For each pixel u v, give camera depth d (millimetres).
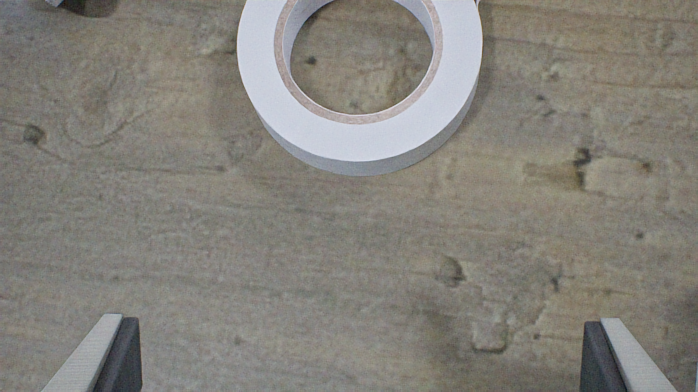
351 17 326
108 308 313
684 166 311
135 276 315
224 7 329
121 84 326
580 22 321
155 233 317
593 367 150
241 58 308
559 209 311
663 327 303
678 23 319
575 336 304
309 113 304
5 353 313
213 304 312
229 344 309
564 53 320
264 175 318
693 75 316
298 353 308
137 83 326
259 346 309
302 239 314
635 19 320
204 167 320
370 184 316
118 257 316
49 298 315
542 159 314
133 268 315
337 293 310
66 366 142
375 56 323
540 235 310
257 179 318
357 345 307
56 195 321
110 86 326
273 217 316
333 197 316
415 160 313
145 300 313
